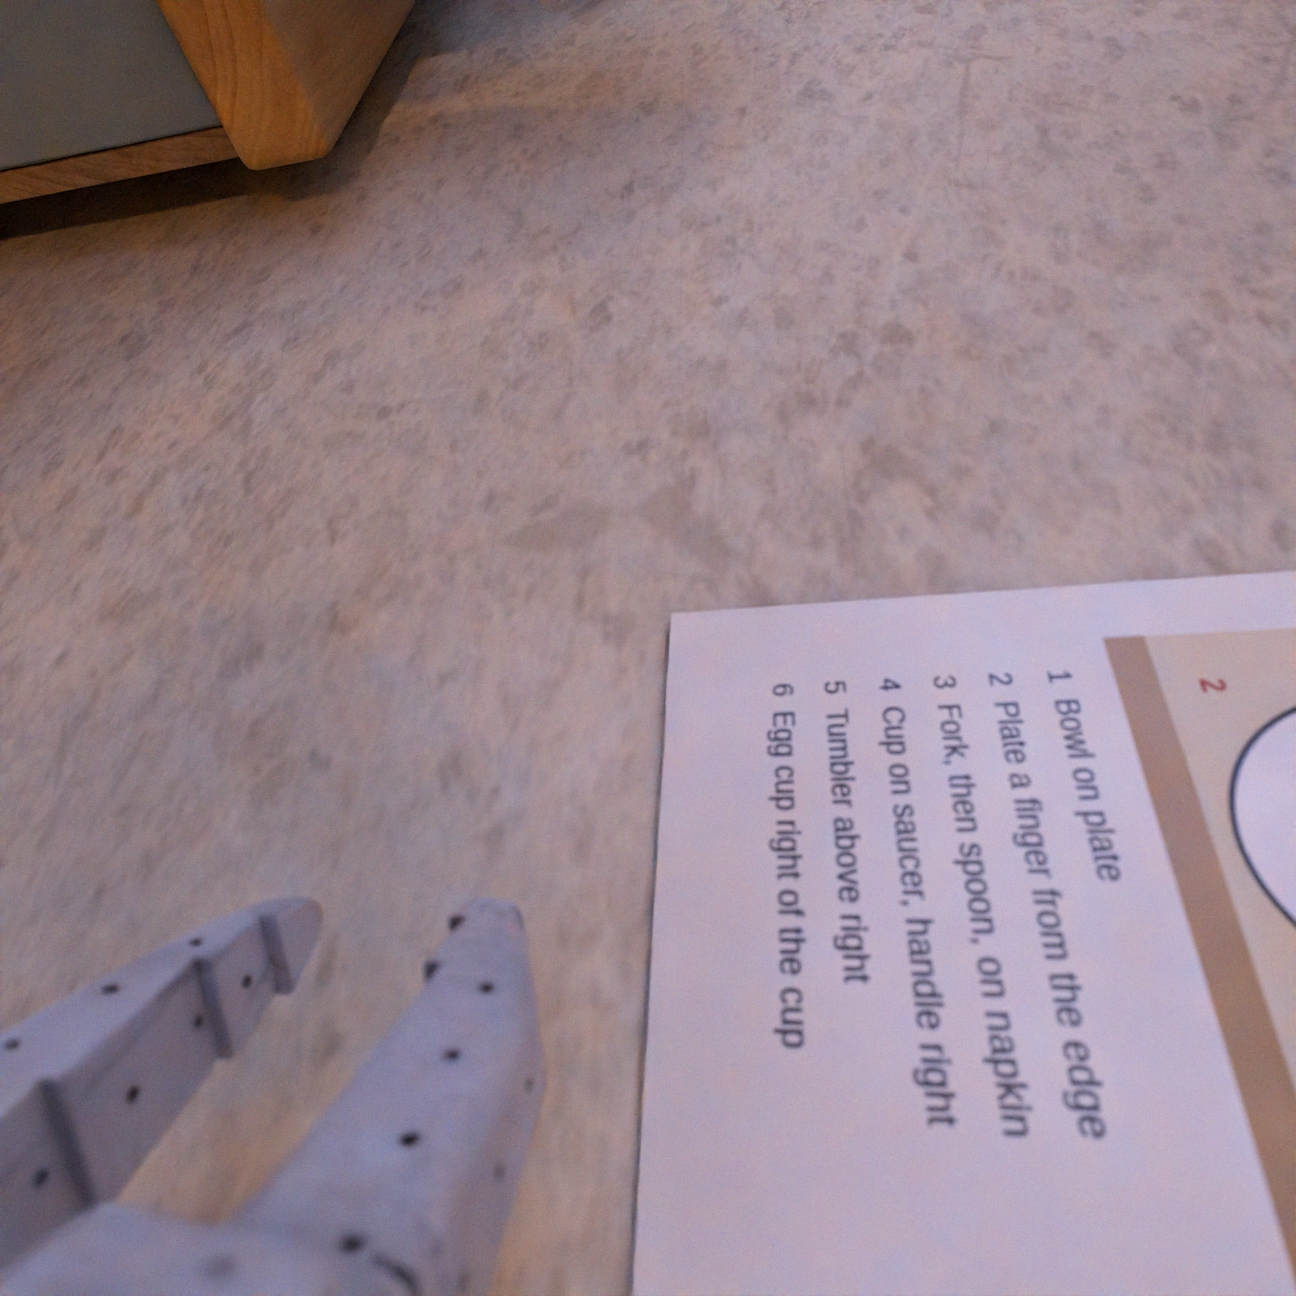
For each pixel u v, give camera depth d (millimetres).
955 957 128
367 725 179
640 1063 131
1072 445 185
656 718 166
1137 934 125
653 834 152
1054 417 191
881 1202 113
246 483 236
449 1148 72
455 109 358
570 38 379
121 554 229
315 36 283
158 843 172
